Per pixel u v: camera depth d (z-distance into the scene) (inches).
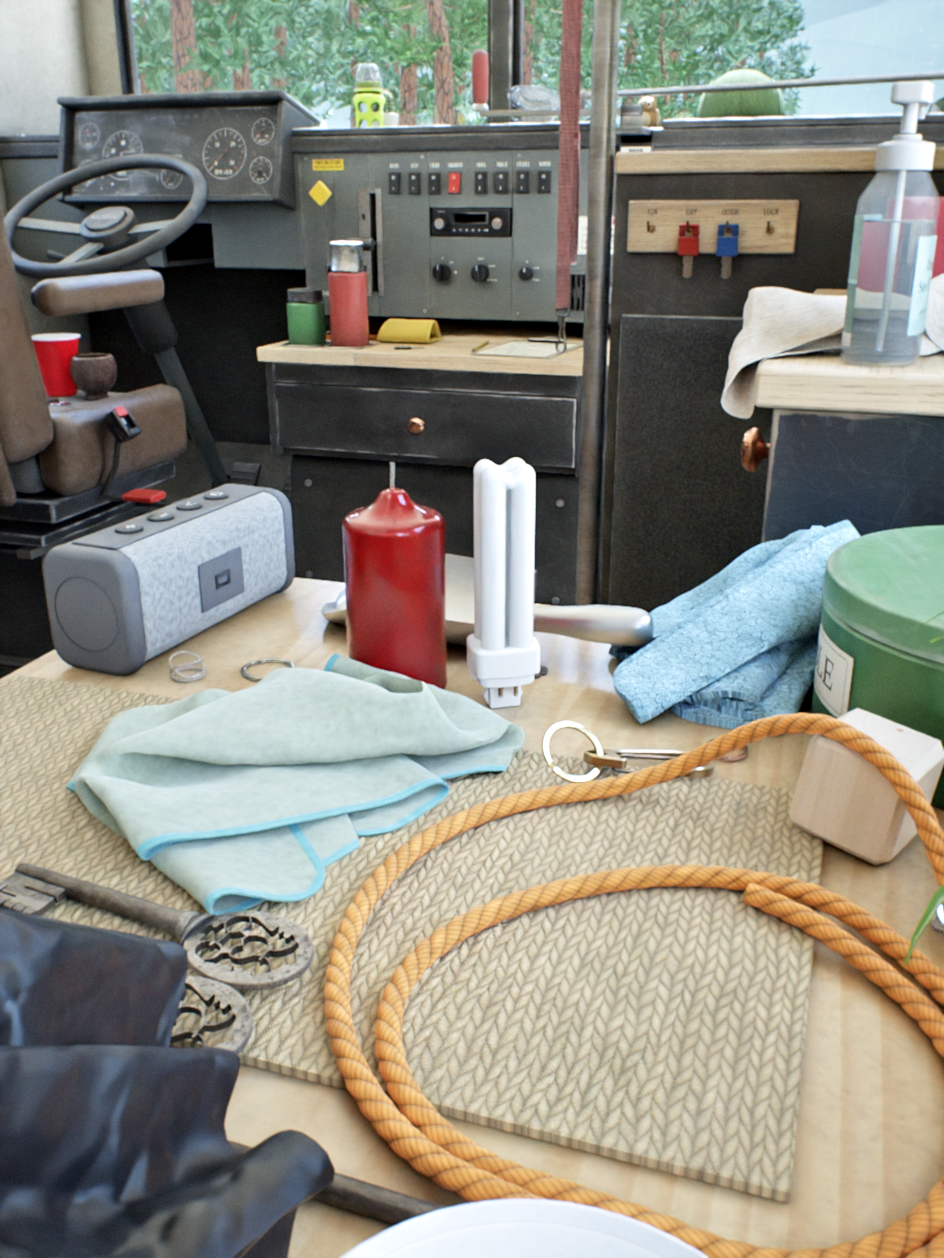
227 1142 11.77
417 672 23.42
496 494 21.69
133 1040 12.59
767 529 28.87
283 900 16.65
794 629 23.50
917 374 26.45
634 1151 12.43
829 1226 11.71
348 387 93.49
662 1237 6.57
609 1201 11.21
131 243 95.52
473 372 89.61
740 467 56.02
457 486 95.64
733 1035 14.15
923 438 26.96
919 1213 11.46
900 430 27.06
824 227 52.38
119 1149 10.59
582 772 20.65
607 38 52.49
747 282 54.25
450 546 97.19
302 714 20.51
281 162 98.77
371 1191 11.74
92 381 88.43
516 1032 14.21
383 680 22.08
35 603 85.29
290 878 17.25
